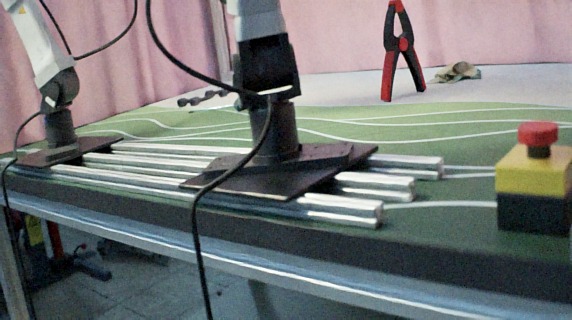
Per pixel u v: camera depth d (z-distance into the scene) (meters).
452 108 1.034
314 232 0.611
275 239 0.655
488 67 1.416
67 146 1.132
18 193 1.201
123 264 3.265
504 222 0.511
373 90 1.359
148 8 0.686
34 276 3.139
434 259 0.518
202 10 2.039
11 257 1.451
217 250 0.766
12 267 1.453
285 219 0.645
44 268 3.119
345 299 0.618
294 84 0.736
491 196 0.598
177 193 0.784
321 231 0.604
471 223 0.543
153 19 1.883
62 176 1.023
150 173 0.948
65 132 1.144
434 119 0.976
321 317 1.858
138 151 1.097
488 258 0.480
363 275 0.593
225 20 2.074
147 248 0.868
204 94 1.718
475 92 1.140
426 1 1.545
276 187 0.664
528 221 0.495
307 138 1.002
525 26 1.368
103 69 1.738
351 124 1.048
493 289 0.483
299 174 0.697
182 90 1.982
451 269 0.508
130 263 3.264
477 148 0.772
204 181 0.741
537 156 0.497
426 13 1.553
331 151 0.729
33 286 3.059
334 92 1.427
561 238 0.474
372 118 1.067
